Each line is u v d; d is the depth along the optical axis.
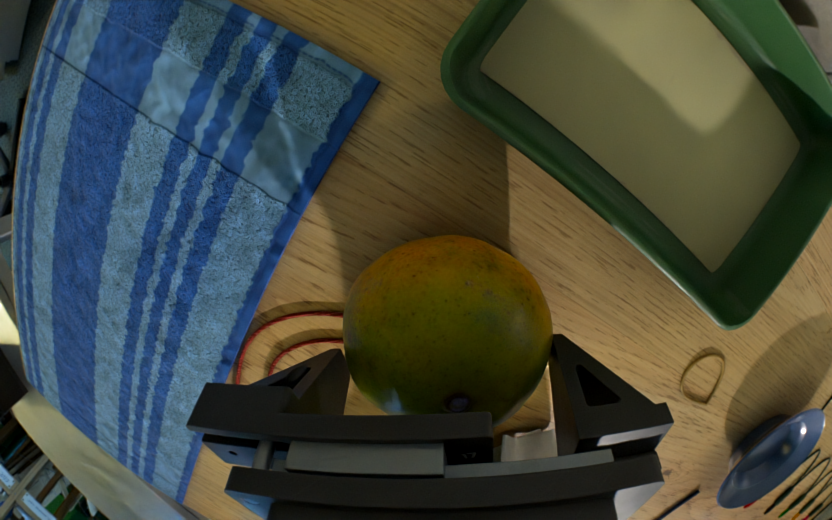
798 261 0.154
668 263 0.143
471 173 0.152
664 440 0.201
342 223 0.162
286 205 0.157
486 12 0.104
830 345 0.172
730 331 0.171
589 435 0.100
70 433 0.389
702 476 0.217
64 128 0.147
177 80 0.139
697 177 0.139
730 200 0.141
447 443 0.084
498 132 0.112
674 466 0.211
